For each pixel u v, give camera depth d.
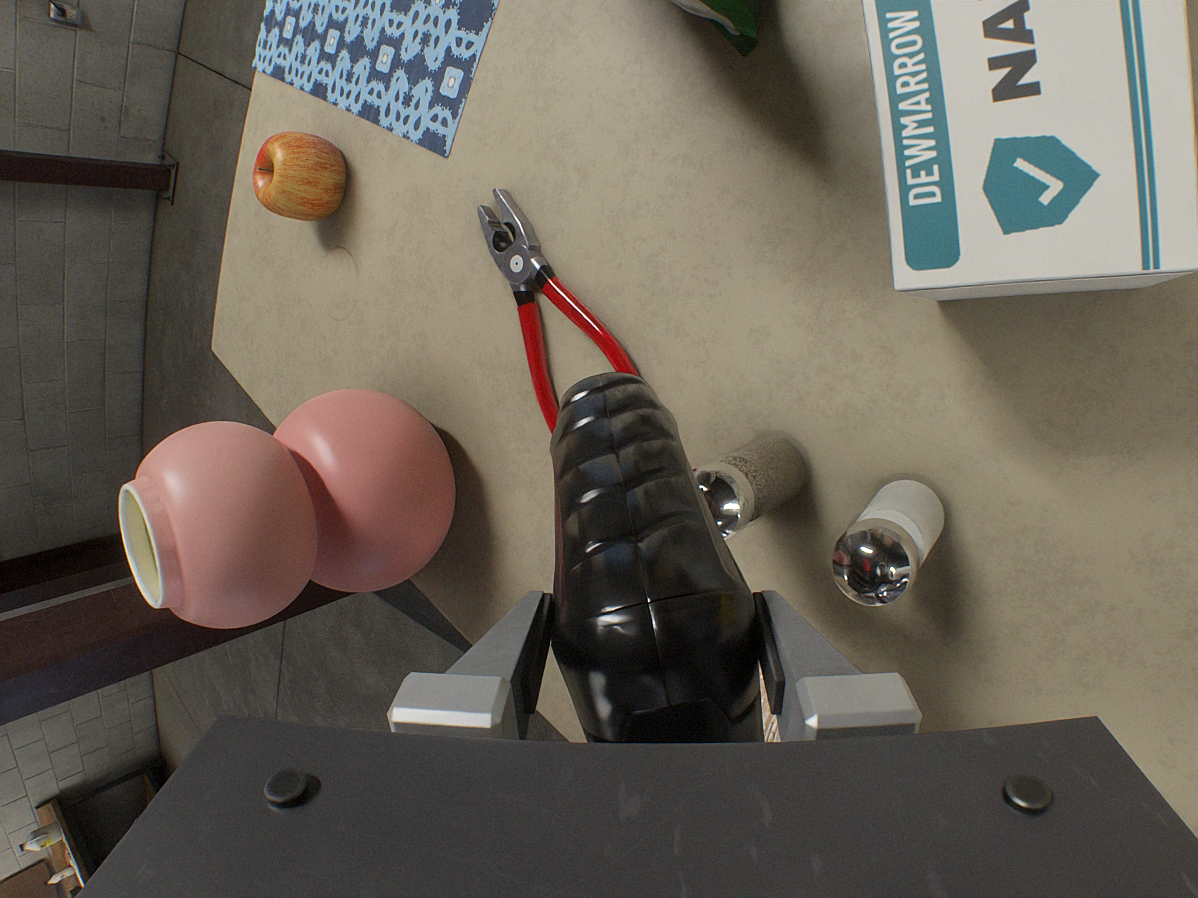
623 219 0.367
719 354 0.347
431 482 0.426
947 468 0.287
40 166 2.055
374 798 0.076
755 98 0.308
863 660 0.326
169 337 2.738
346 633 2.130
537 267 0.395
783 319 0.322
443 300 0.466
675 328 0.359
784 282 0.319
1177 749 0.238
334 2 0.494
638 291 0.369
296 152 0.466
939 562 0.295
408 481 0.410
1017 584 0.275
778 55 0.297
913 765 0.078
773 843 0.069
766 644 0.124
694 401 0.360
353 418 0.409
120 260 2.659
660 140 0.344
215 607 0.332
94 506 3.191
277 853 0.067
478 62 0.410
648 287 0.365
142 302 2.857
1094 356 0.242
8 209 2.169
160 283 2.731
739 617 0.119
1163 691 0.240
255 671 2.760
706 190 0.334
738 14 0.286
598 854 0.069
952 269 0.185
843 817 0.071
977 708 0.293
